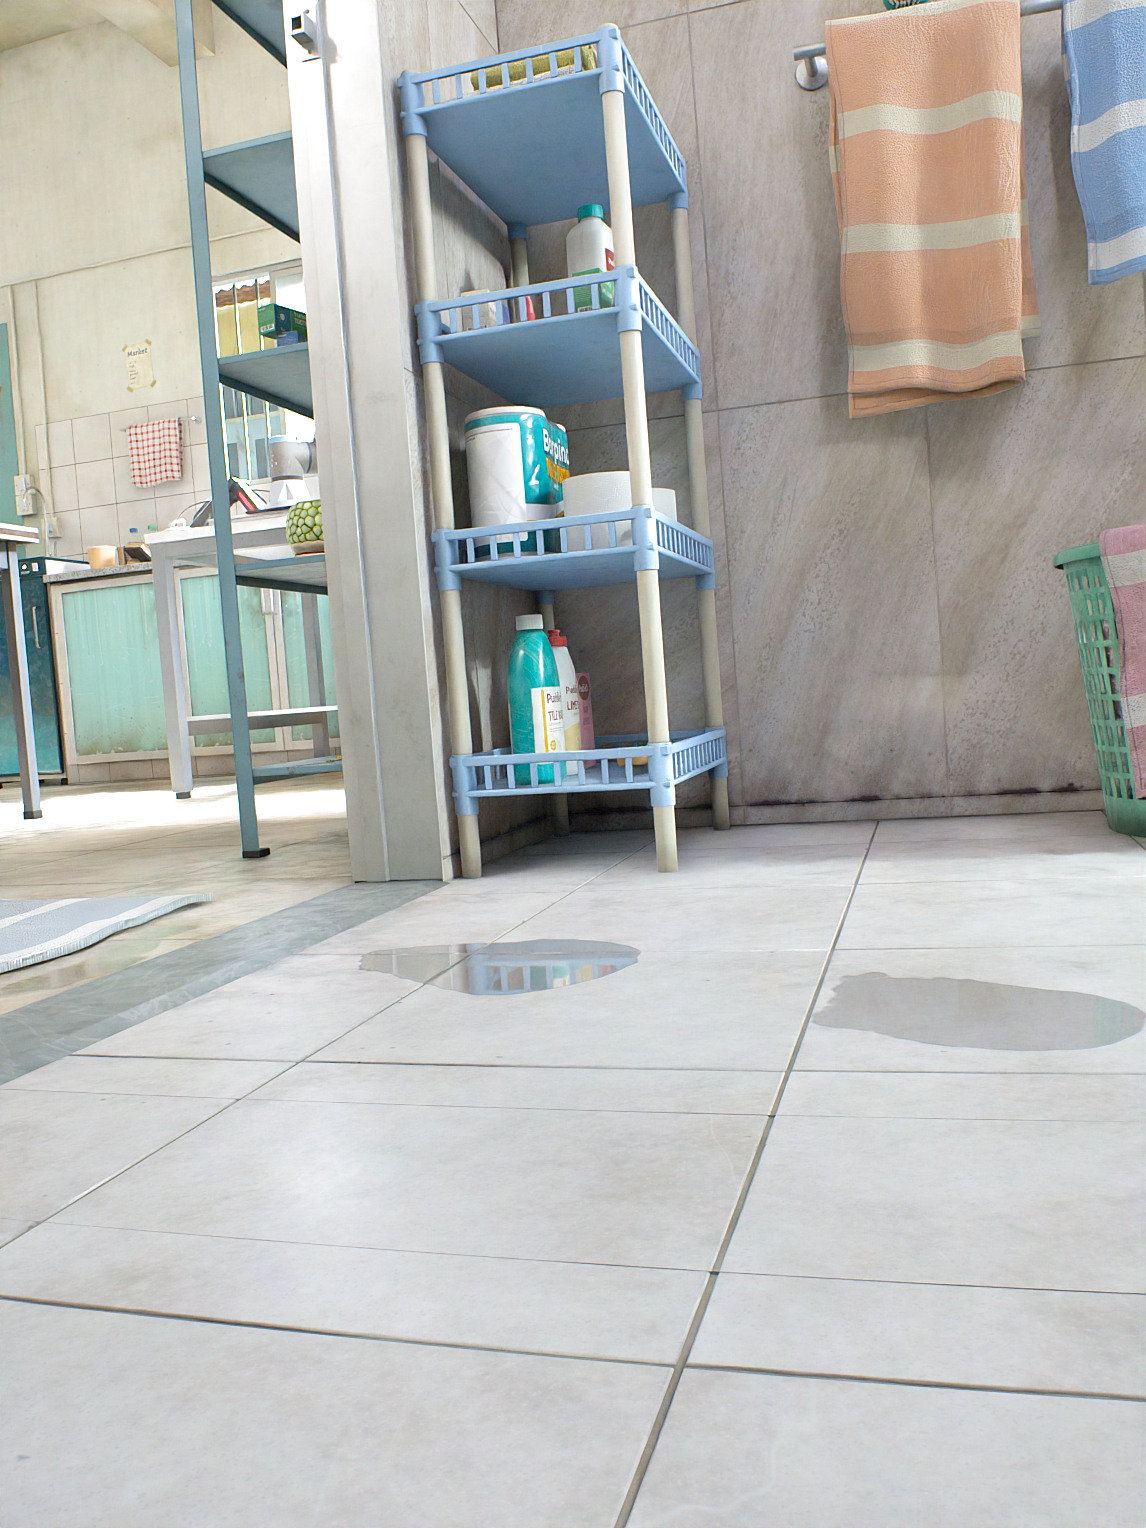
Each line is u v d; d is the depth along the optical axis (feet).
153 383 17.385
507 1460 1.172
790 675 6.087
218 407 6.219
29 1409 1.311
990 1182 1.725
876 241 5.435
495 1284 1.538
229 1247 1.698
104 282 17.499
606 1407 1.250
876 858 4.793
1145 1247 1.493
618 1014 2.786
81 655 15.853
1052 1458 1.106
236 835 7.642
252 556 12.939
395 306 4.851
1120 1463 1.089
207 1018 3.021
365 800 5.024
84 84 17.353
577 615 6.376
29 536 10.282
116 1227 1.790
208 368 6.219
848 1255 1.543
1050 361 5.630
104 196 17.394
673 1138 1.996
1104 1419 1.156
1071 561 4.900
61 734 16.212
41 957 3.886
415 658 4.944
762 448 6.039
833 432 5.936
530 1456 1.176
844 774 6.050
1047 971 2.867
